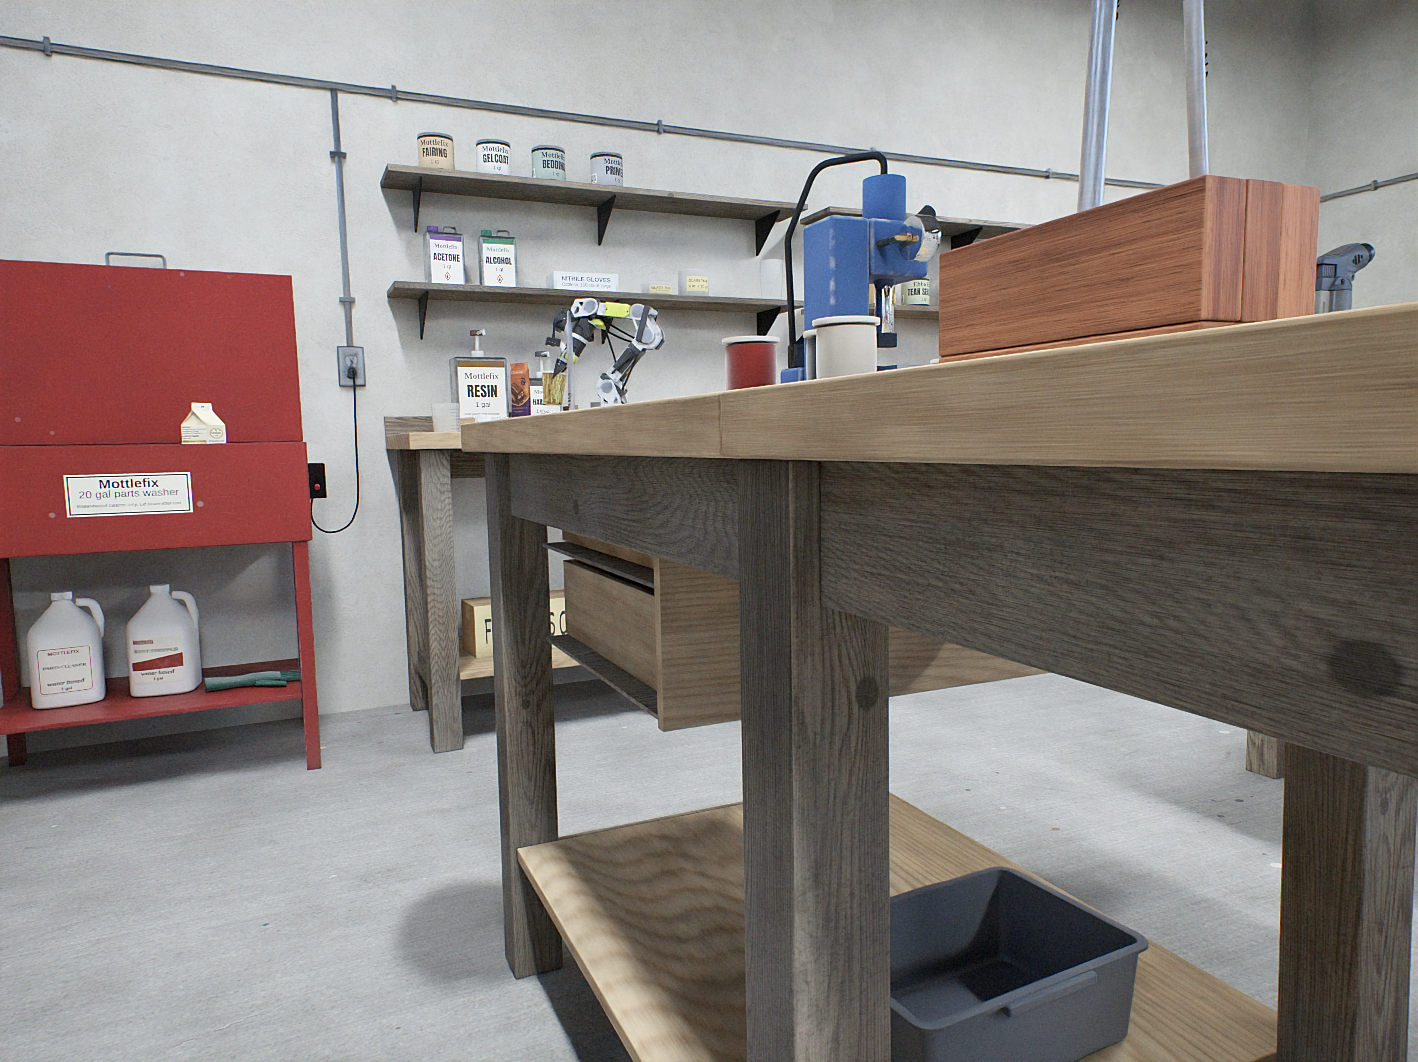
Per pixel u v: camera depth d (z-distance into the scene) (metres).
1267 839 2.029
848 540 0.599
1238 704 0.360
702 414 0.666
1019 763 2.511
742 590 0.693
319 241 2.984
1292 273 0.410
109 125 2.741
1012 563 0.466
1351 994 0.926
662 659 1.052
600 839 1.556
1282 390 0.283
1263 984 1.507
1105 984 0.992
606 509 1.043
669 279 3.468
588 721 2.959
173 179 2.814
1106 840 2.033
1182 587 0.379
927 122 3.866
